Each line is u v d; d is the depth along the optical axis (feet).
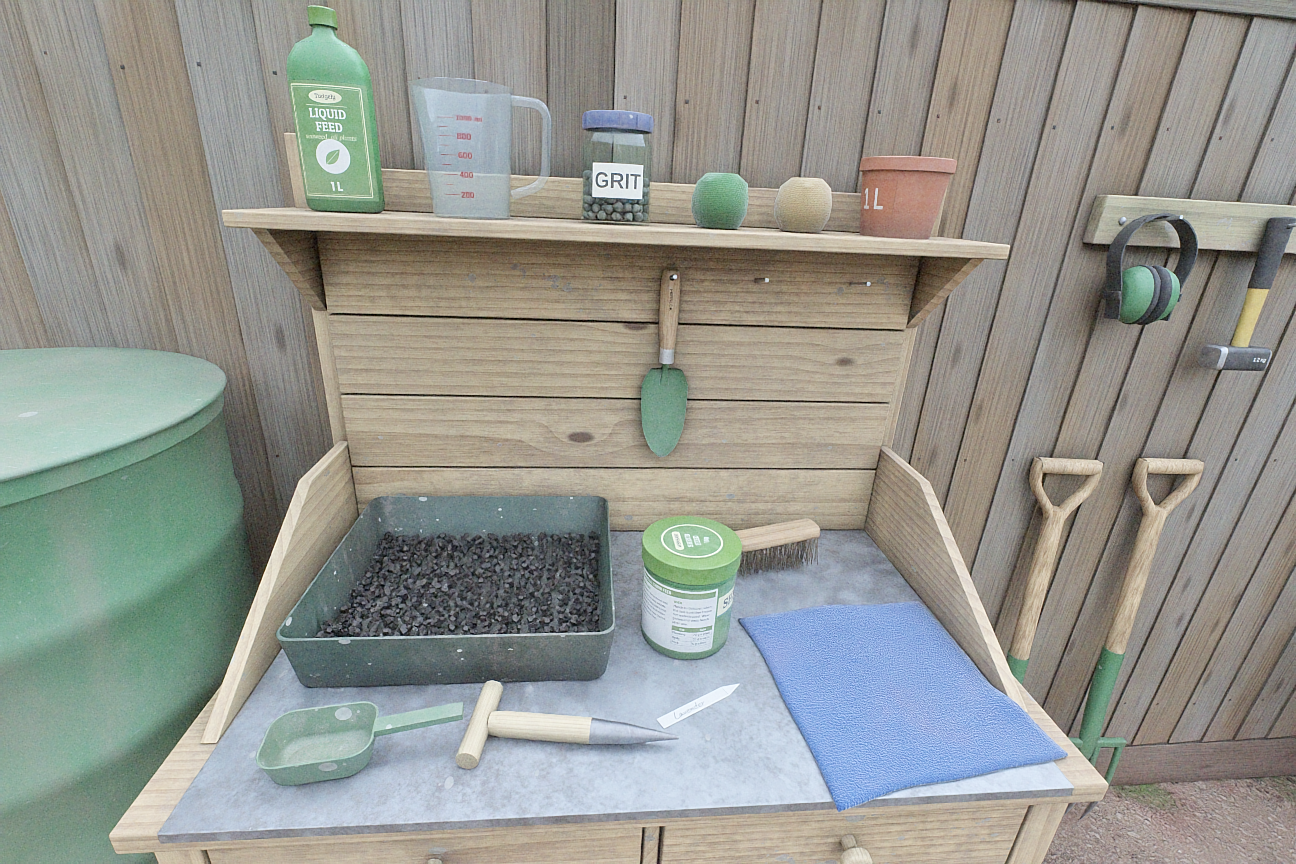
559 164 3.088
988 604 4.482
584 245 2.998
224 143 2.927
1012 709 2.417
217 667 2.618
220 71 2.818
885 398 3.461
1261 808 5.287
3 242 3.012
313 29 2.403
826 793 2.071
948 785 2.121
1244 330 3.571
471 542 3.424
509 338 3.140
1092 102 3.214
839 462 3.593
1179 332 3.777
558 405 3.303
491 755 2.151
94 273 3.106
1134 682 4.929
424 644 2.320
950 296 3.541
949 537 2.966
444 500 3.368
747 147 3.138
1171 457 4.128
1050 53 3.107
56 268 3.072
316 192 2.565
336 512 3.157
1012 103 3.175
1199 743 5.304
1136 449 4.082
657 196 3.075
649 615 2.658
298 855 2.032
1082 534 4.302
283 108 2.892
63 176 2.930
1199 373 3.894
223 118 2.889
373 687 2.417
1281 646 4.946
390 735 2.209
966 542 4.248
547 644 2.374
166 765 2.058
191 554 2.407
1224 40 3.152
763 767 2.157
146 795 1.954
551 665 2.434
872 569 3.380
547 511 3.442
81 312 3.165
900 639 2.818
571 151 3.070
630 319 3.158
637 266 3.059
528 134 3.038
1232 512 4.360
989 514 4.159
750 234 2.587
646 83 2.993
